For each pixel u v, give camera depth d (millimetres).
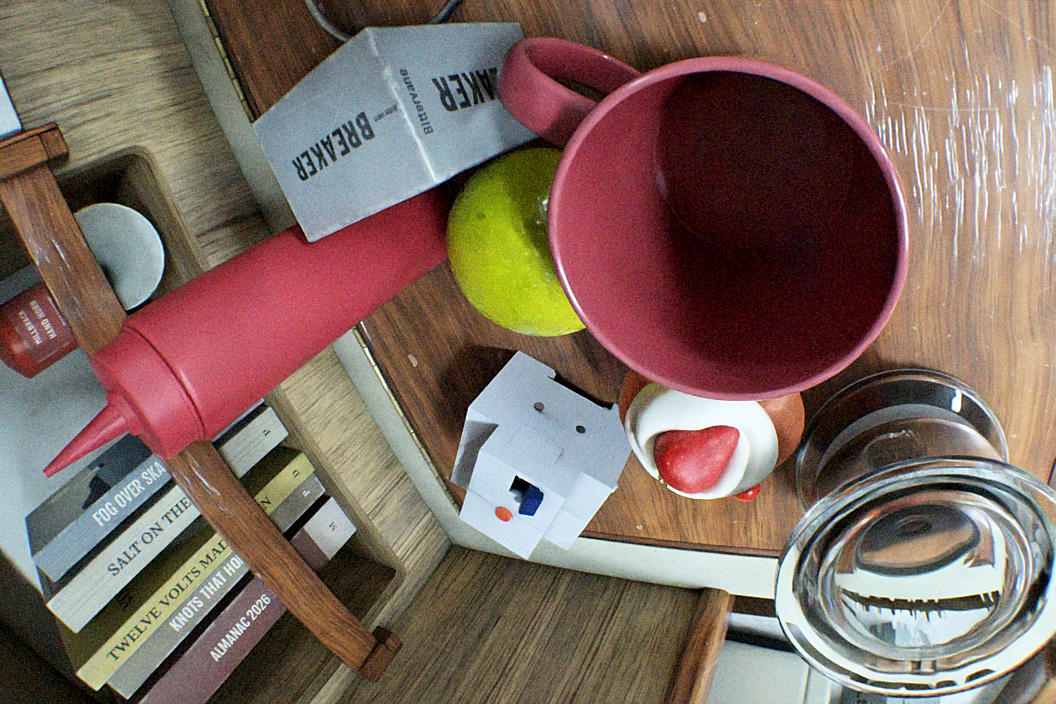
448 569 444
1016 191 125
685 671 277
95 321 220
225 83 269
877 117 139
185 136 272
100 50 218
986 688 251
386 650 362
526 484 233
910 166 142
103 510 254
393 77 122
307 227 170
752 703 279
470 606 396
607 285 139
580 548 369
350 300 196
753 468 171
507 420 244
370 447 396
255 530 293
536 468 228
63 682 313
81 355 388
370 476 393
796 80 75
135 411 135
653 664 297
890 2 116
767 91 150
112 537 259
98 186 275
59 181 218
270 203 313
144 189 284
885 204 91
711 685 286
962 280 152
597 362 261
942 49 116
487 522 265
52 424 361
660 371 129
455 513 428
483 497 252
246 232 312
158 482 287
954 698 272
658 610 333
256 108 269
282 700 329
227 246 301
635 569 352
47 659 321
